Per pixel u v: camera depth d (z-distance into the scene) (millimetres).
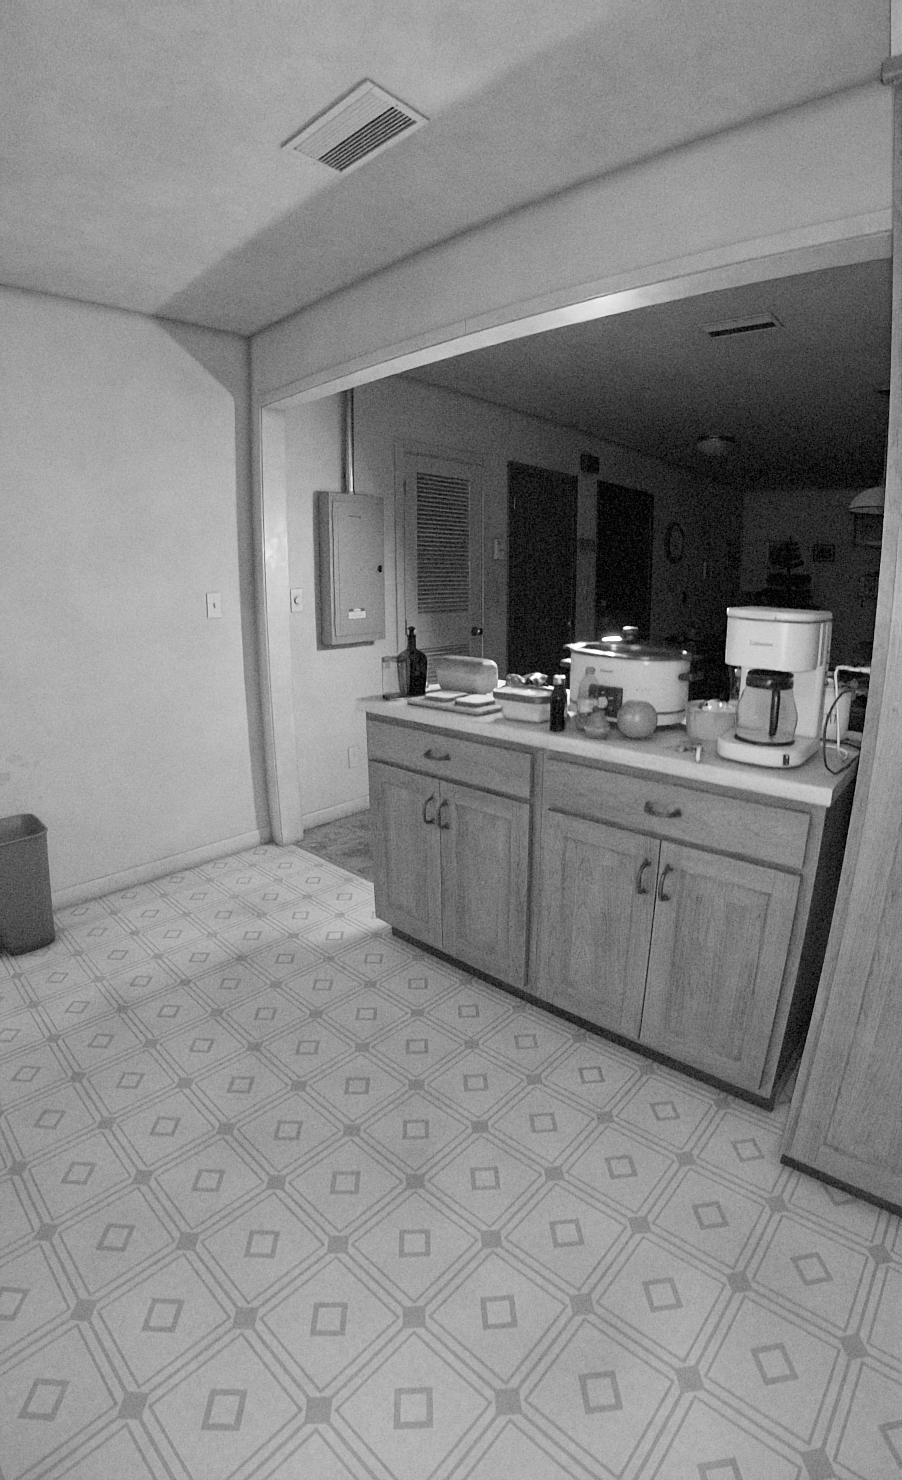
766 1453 812
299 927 2497
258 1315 1043
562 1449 839
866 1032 1125
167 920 2501
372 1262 1167
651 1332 1020
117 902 2622
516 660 4676
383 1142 1483
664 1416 879
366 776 3776
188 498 2706
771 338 2692
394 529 3637
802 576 6646
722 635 7707
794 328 2548
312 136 1381
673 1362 964
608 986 1707
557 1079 1704
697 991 1528
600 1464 816
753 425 4360
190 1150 1418
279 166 1500
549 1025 1937
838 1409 861
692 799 1458
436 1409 900
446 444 3825
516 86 1227
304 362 2527
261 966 2222
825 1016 1171
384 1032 1900
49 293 2094
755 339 2723
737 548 7699
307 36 1067
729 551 7506
